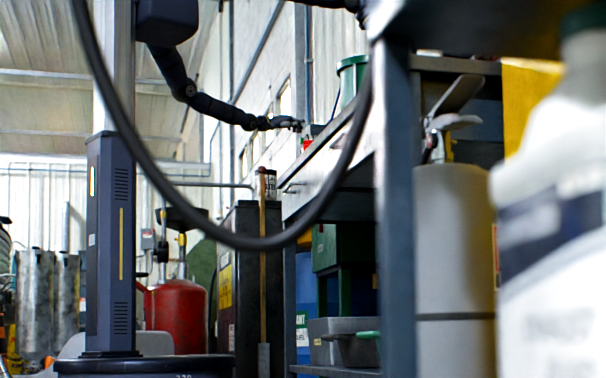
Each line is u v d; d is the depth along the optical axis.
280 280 4.264
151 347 3.729
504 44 0.835
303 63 6.104
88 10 0.917
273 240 0.925
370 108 0.955
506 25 0.785
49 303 3.744
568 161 0.514
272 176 4.600
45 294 3.726
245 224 4.234
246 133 8.761
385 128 0.796
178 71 3.053
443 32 0.799
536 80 1.716
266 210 4.273
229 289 4.410
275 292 4.251
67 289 3.899
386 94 0.799
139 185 12.151
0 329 5.118
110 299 2.484
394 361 0.778
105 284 2.488
